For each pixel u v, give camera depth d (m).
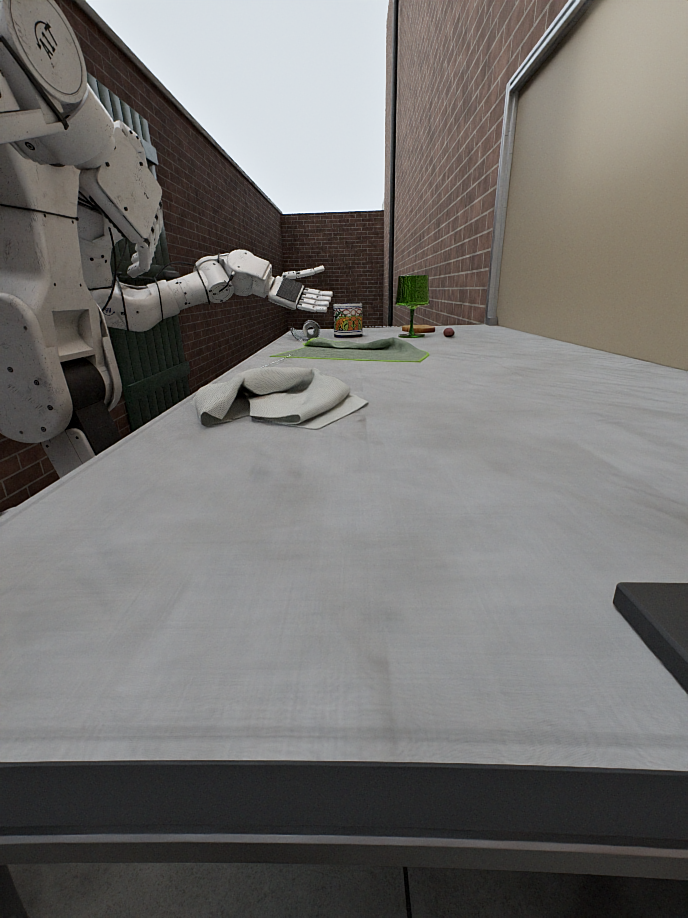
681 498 0.283
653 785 0.130
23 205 0.737
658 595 0.179
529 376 0.666
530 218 1.232
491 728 0.140
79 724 0.146
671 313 0.695
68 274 0.831
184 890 0.738
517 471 0.330
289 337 1.340
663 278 0.712
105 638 0.181
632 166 0.791
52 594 0.209
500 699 0.150
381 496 0.296
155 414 3.066
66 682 0.162
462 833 0.161
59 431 0.839
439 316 2.989
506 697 0.150
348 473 0.335
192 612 0.194
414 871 0.750
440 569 0.218
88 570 0.226
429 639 0.175
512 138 1.354
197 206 4.067
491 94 1.843
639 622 0.173
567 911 0.703
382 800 0.137
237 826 0.165
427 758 0.132
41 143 0.445
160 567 0.227
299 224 8.620
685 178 0.669
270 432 0.439
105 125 0.448
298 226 8.633
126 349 2.699
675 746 0.134
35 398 0.801
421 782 0.134
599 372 0.677
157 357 3.117
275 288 1.247
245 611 0.193
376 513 0.274
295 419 0.472
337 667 0.164
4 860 0.169
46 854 0.167
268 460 0.366
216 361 4.522
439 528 0.255
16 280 0.776
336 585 0.208
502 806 0.136
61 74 0.399
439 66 2.945
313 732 0.140
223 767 0.134
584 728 0.140
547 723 0.141
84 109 0.427
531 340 1.084
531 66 1.170
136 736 0.141
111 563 0.232
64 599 0.206
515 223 1.344
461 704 0.148
